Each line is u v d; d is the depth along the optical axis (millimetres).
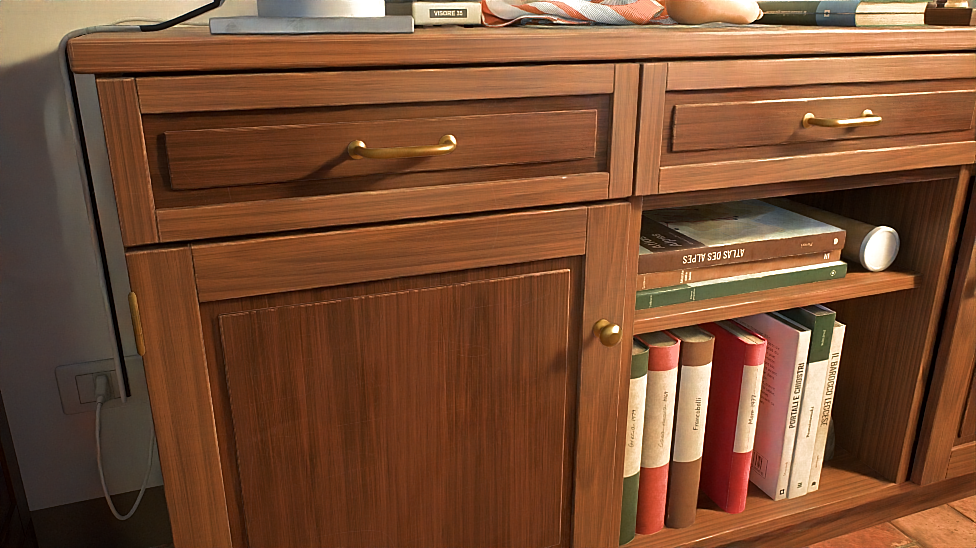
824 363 1103
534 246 810
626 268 862
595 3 896
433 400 828
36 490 1122
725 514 1134
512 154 771
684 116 830
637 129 815
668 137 835
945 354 1124
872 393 1226
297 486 801
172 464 741
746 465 1110
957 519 1278
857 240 1113
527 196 788
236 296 712
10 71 948
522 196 786
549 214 804
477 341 825
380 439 819
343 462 812
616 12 882
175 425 729
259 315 728
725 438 1117
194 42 633
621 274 862
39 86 964
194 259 687
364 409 801
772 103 866
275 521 805
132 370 1109
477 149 755
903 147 959
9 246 1008
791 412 1115
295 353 754
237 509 789
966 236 1070
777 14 1037
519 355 850
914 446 1309
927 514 1291
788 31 842
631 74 787
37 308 1045
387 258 754
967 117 984
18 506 1074
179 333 703
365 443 814
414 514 866
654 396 1015
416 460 844
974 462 1227
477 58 724
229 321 720
